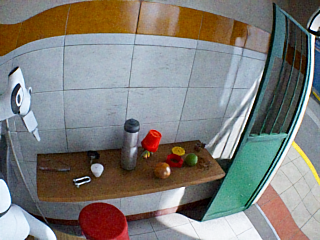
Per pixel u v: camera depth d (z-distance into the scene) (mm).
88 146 1090
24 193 1087
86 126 1025
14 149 910
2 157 753
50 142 991
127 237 1142
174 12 870
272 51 948
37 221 463
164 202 1617
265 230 1568
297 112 1257
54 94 876
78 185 890
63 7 673
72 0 677
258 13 1006
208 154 1236
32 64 753
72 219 1384
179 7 862
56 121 947
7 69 670
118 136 1125
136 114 1093
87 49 830
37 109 874
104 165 1033
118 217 1160
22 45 667
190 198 1721
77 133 1026
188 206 1791
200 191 1715
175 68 1029
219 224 1685
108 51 870
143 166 1076
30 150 963
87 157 1057
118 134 1118
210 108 1249
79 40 794
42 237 413
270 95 1400
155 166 1006
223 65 1118
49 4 621
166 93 1089
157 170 986
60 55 795
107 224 1100
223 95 1232
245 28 1032
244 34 1052
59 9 669
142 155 1146
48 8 631
